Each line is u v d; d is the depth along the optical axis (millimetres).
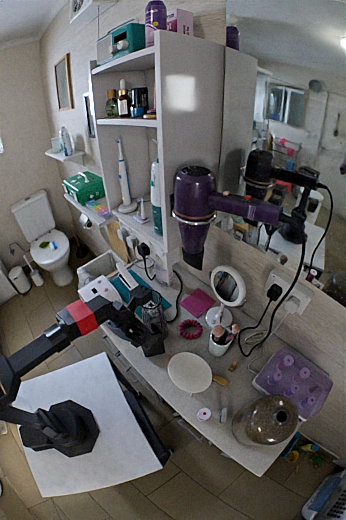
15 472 694
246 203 369
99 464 451
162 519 644
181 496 778
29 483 667
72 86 842
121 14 357
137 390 1307
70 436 451
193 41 263
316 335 586
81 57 640
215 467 921
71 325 376
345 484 584
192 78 330
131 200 801
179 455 991
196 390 541
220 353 665
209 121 437
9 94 966
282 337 719
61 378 656
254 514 625
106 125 552
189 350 712
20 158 1426
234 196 390
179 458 976
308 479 737
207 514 669
